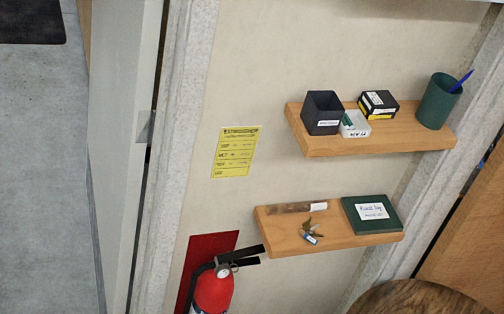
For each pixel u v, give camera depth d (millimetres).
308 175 1404
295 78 1180
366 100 1244
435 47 1266
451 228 1558
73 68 3079
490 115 1312
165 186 1234
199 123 1168
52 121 2761
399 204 1543
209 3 980
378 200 1516
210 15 996
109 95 1654
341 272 1772
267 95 1184
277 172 1355
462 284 1783
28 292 2120
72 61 3118
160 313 1543
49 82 2951
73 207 2438
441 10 1200
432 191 1459
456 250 1604
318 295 1816
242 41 1073
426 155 1431
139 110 1264
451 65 1323
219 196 1338
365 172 1478
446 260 1624
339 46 1165
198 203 1328
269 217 1390
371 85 1273
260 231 1377
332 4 1090
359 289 1750
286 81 1177
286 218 1403
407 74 1291
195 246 1423
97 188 2055
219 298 1409
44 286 2152
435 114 1257
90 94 2192
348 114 1223
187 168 1220
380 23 1164
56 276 2193
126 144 1379
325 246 1379
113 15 1516
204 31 1012
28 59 3033
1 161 2511
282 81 1173
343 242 1398
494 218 1551
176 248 1408
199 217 1362
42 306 2096
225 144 1229
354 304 1497
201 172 1264
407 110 1313
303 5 1068
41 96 2862
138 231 2439
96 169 2069
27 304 2087
